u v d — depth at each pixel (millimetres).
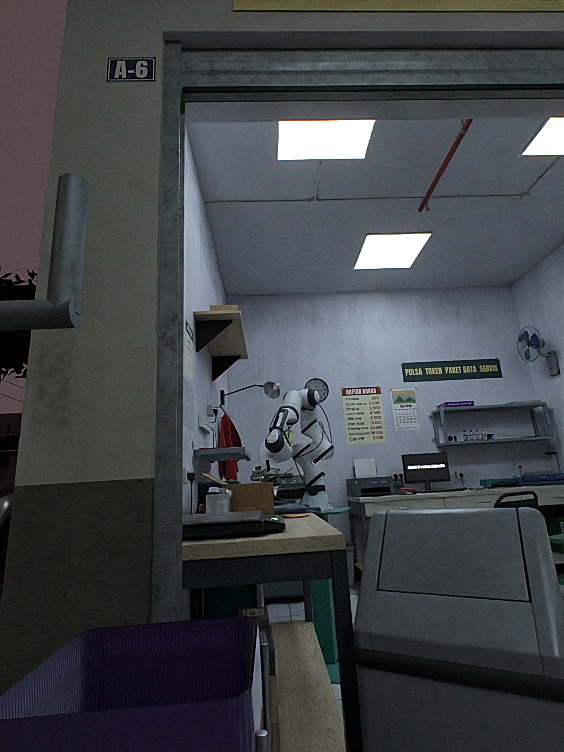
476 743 626
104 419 857
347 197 3077
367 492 3828
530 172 2934
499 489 3518
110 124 1054
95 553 789
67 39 1123
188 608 1834
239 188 2915
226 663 691
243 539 967
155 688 678
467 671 644
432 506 3462
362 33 1181
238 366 4341
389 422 4249
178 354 995
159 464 862
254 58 1182
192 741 430
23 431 844
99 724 432
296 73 1176
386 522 904
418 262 4082
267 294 4571
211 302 3218
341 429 4210
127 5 1165
